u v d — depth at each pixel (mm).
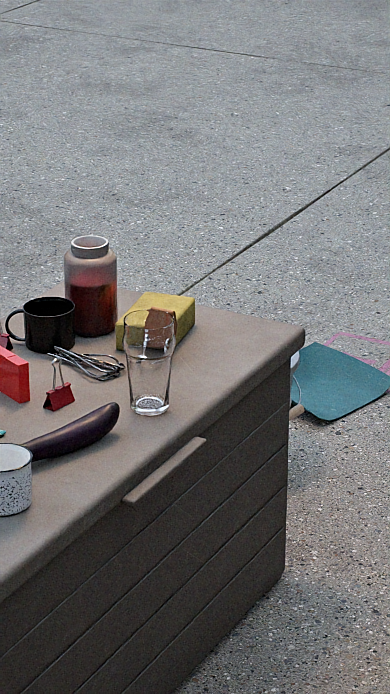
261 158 5816
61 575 2522
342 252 4997
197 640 3009
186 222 5228
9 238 5095
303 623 3208
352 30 7498
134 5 7932
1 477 2457
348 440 3897
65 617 2551
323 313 4577
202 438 2781
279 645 3141
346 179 5628
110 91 6581
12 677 2444
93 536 2588
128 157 5821
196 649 3013
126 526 2681
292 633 3177
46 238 5096
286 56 7079
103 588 2644
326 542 3480
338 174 5660
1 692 2424
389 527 3537
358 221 5241
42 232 5144
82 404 2829
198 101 6457
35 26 7548
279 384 3122
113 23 7604
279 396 3133
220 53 7122
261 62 6989
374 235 5129
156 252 4992
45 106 6389
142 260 4933
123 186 5540
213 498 2949
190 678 3046
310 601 3278
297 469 3768
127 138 6022
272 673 3060
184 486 2843
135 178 5615
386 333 4456
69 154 5850
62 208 5342
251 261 4928
